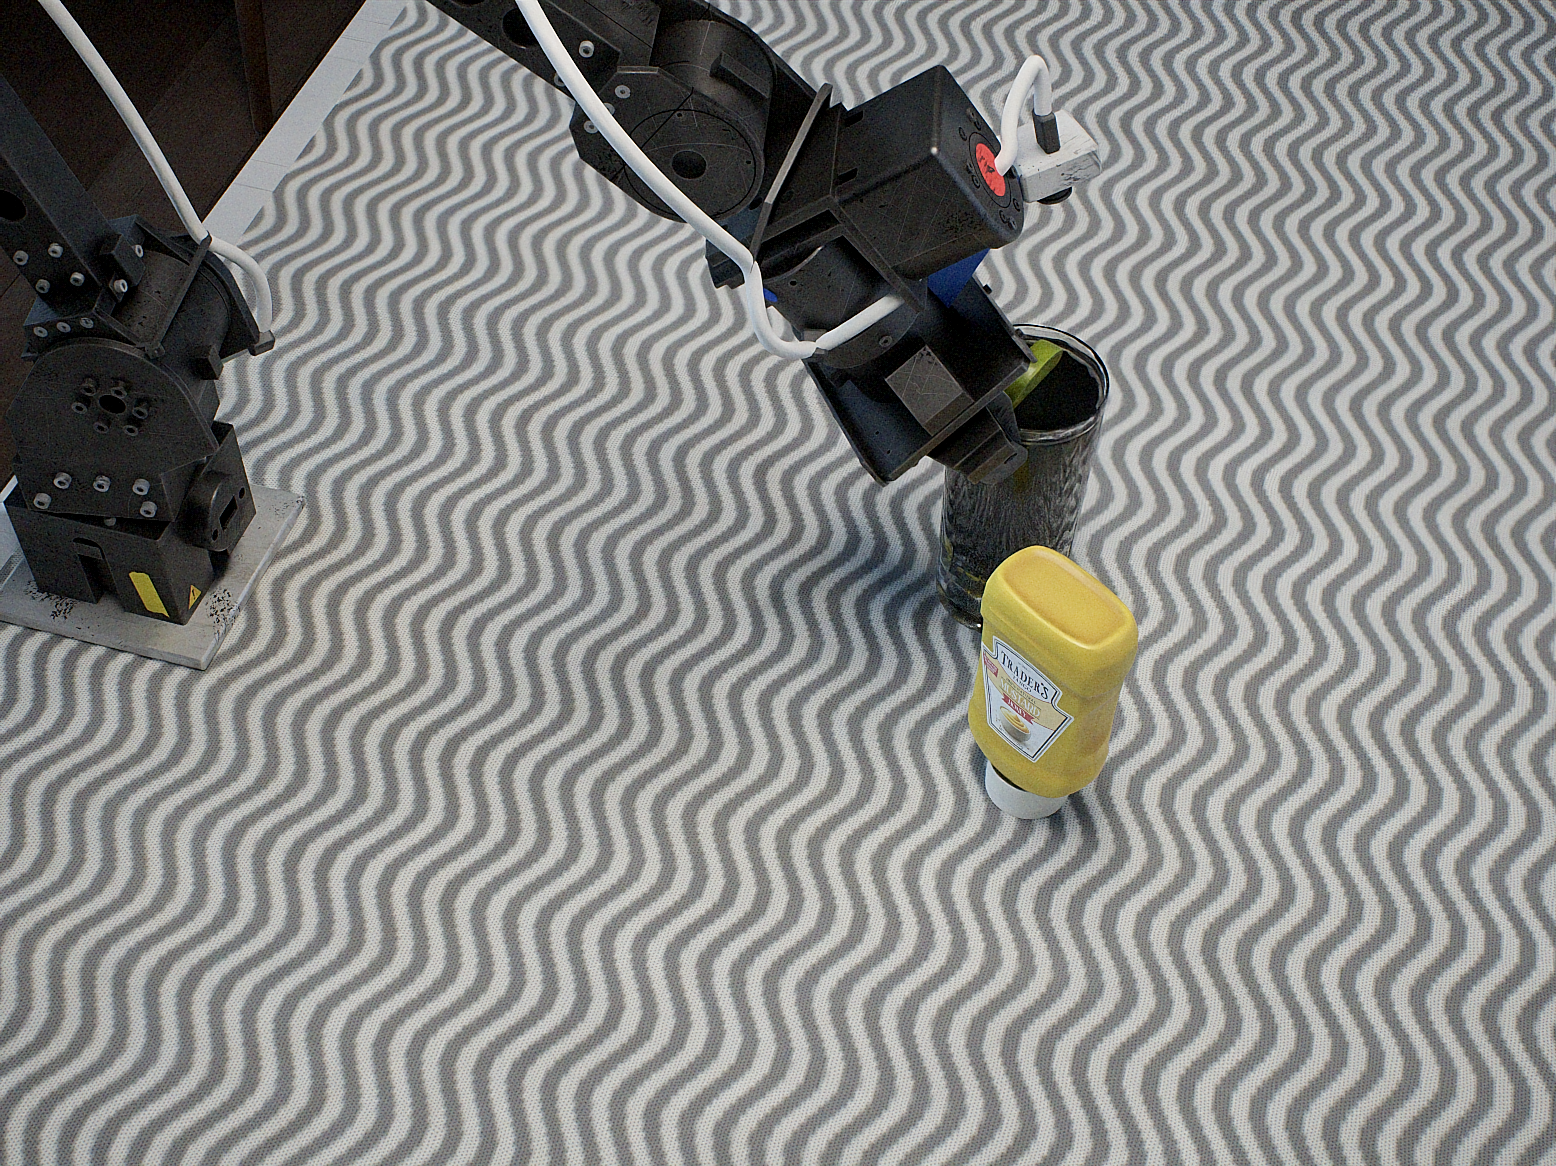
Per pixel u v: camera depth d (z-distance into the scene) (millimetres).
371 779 983
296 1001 904
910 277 844
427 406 1152
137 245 921
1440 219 1278
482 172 1292
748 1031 899
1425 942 935
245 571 1057
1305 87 1366
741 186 809
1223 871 958
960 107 825
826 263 842
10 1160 854
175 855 953
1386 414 1162
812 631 1049
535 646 1039
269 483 1111
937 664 1036
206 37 2649
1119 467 1131
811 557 1083
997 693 927
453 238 1249
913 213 811
